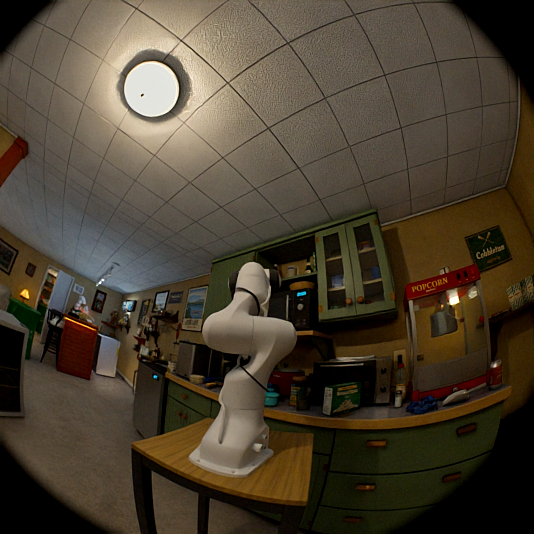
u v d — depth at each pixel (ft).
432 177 2.993
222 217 5.257
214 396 3.243
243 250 6.227
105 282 14.286
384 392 2.121
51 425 1.798
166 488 1.788
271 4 1.131
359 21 1.085
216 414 3.097
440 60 0.992
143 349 9.451
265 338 1.485
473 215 2.803
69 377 5.838
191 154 3.537
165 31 1.422
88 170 3.771
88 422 3.193
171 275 9.814
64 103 2.011
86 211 5.368
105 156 3.451
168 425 3.630
